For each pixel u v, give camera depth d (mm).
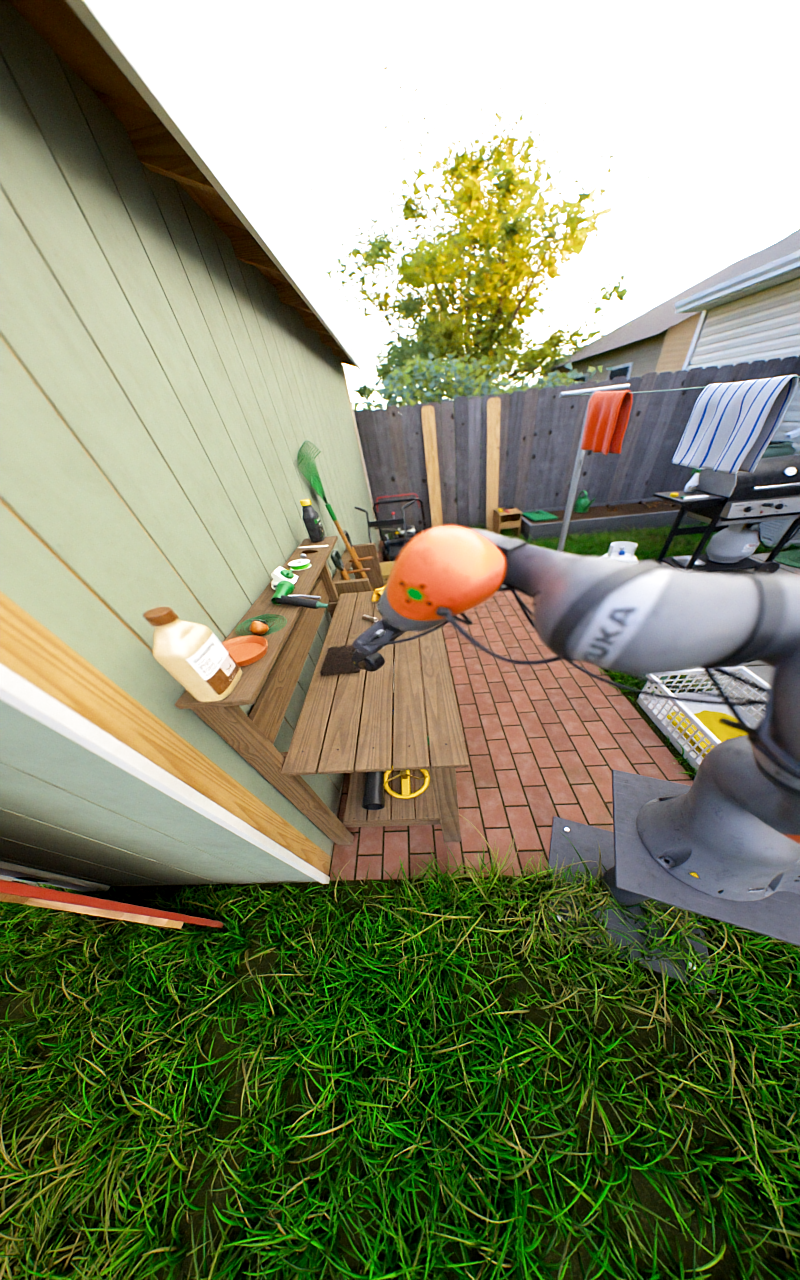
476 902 1166
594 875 1231
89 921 1241
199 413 870
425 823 1322
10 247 472
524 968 1056
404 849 1383
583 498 4324
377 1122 818
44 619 453
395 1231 712
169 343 788
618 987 998
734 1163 759
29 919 1248
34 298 495
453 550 354
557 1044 925
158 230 802
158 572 663
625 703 1909
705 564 3024
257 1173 802
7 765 568
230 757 812
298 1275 670
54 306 524
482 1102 811
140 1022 1044
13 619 419
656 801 841
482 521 4835
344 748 902
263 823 917
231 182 815
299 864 1068
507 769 1641
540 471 4350
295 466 1582
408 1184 739
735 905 667
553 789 1531
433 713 974
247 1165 794
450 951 1107
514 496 4581
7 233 470
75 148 600
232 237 1190
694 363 4936
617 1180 731
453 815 1149
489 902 1180
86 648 504
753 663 2069
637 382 3690
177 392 793
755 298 4016
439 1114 821
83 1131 854
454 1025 956
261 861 1067
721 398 1211
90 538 533
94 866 1115
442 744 880
